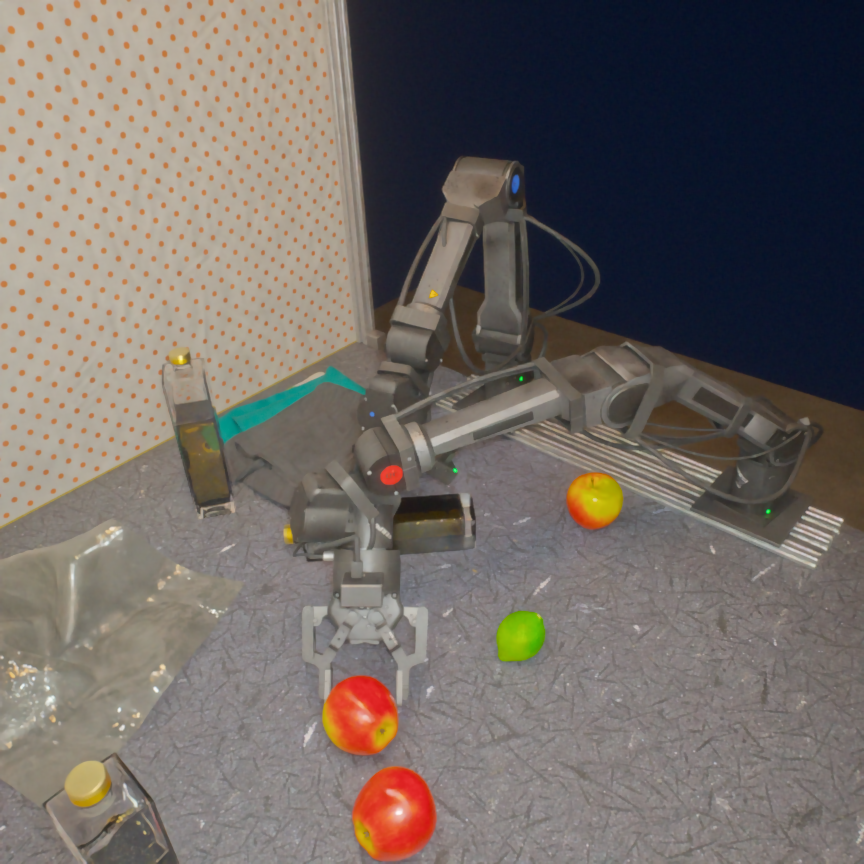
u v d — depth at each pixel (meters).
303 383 1.462
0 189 1.019
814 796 0.792
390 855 0.721
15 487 1.175
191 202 1.233
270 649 0.971
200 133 1.204
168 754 0.856
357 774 0.829
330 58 1.327
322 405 1.373
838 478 2.595
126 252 1.180
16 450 1.156
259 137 1.286
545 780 0.816
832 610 0.991
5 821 0.800
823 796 0.791
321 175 1.410
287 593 1.048
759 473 1.062
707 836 0.762
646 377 0.880
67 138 1.060
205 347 1.348
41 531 1.170
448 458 1.067
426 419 1.018
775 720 0.865
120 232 1.162
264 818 0.793
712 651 0.945
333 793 0.813
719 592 1.022
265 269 1.388
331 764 0.840
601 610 1.004
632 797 0.798
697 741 0.847
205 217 1.261
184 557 1.113
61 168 1.067
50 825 0.795
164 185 1.189
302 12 1.266
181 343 1.309
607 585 1.040
